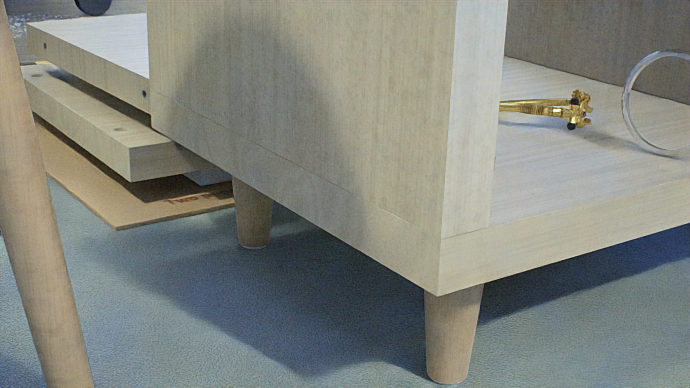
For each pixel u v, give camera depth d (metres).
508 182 0.599
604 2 0.852
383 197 0.546
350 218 0.579
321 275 0.780
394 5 0.507
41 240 0.526
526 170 0.623
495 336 0.690
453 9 0.469
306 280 0.770
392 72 0.519
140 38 1.063
